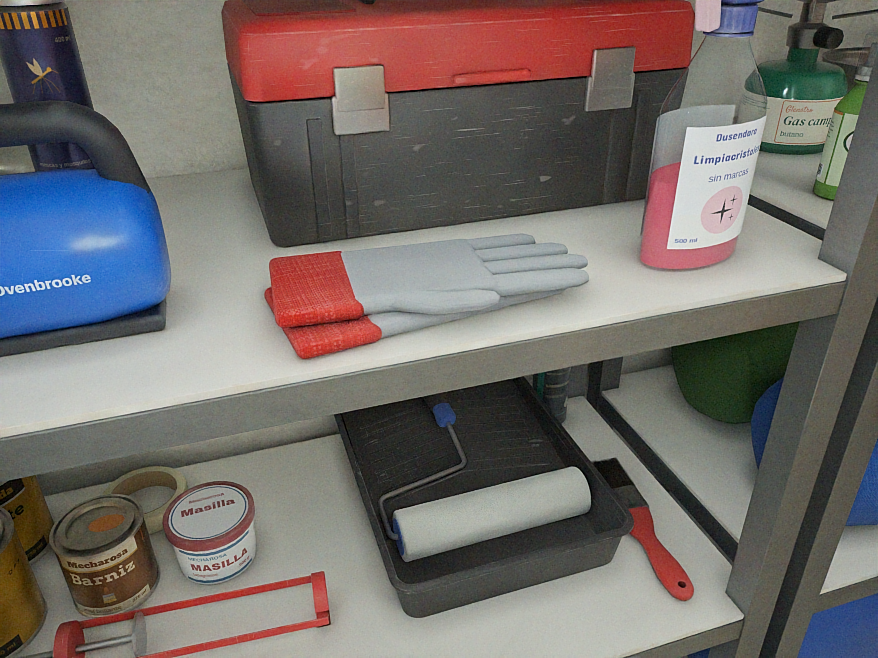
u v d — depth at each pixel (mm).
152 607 736
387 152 600
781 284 548
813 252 598
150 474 932
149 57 750
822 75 798
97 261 442
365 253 538
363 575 812
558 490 846
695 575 809
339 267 519
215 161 820
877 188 525
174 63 760
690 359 1045
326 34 541
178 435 439
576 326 501
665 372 1163
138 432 429
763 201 721
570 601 779
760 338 954
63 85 626
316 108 562
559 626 752
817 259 586
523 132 630
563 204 683
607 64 617
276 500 917
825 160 697
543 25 590
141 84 760
